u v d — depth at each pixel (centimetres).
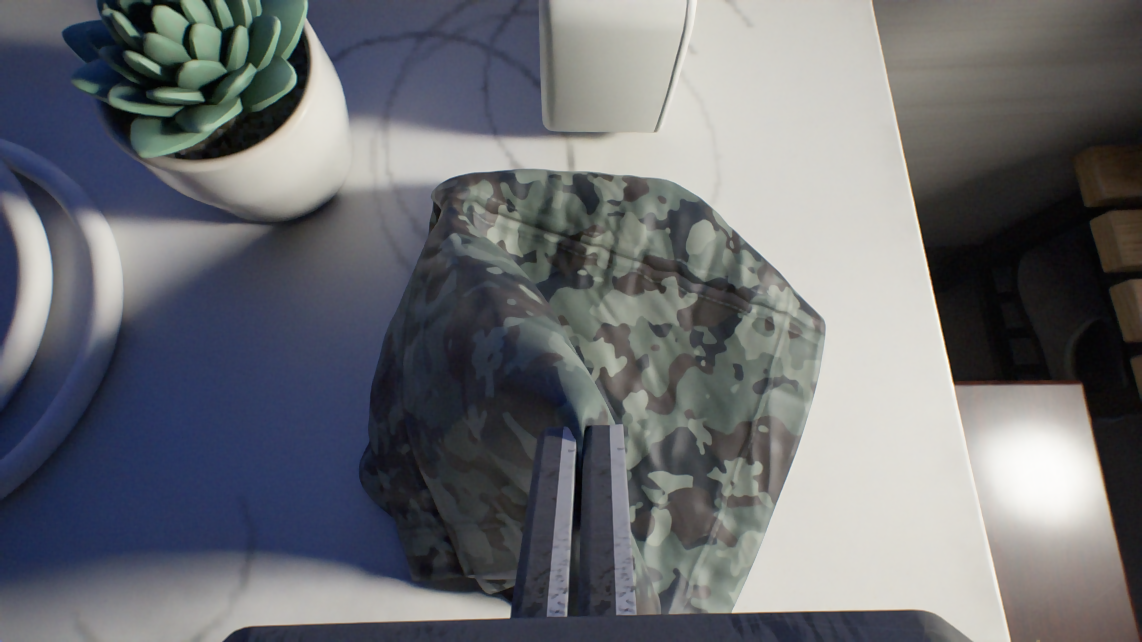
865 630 7.8
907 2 46.0
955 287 108.8
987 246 92.5
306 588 25.2
